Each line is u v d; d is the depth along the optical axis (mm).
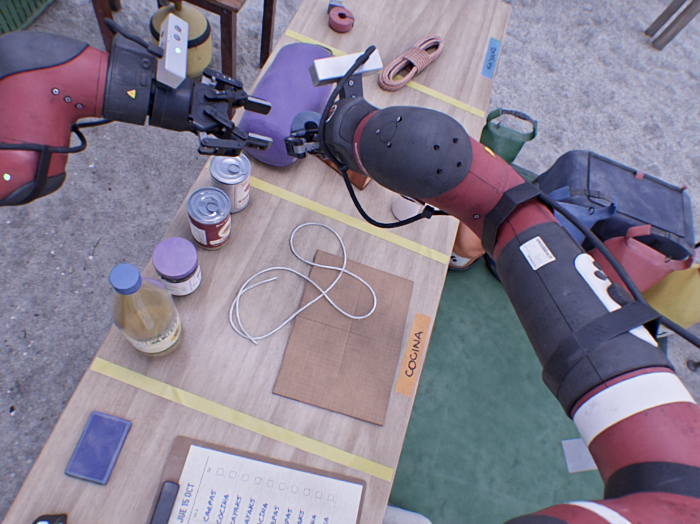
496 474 1577
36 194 557
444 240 1031
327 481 786
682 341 1974
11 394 1350
